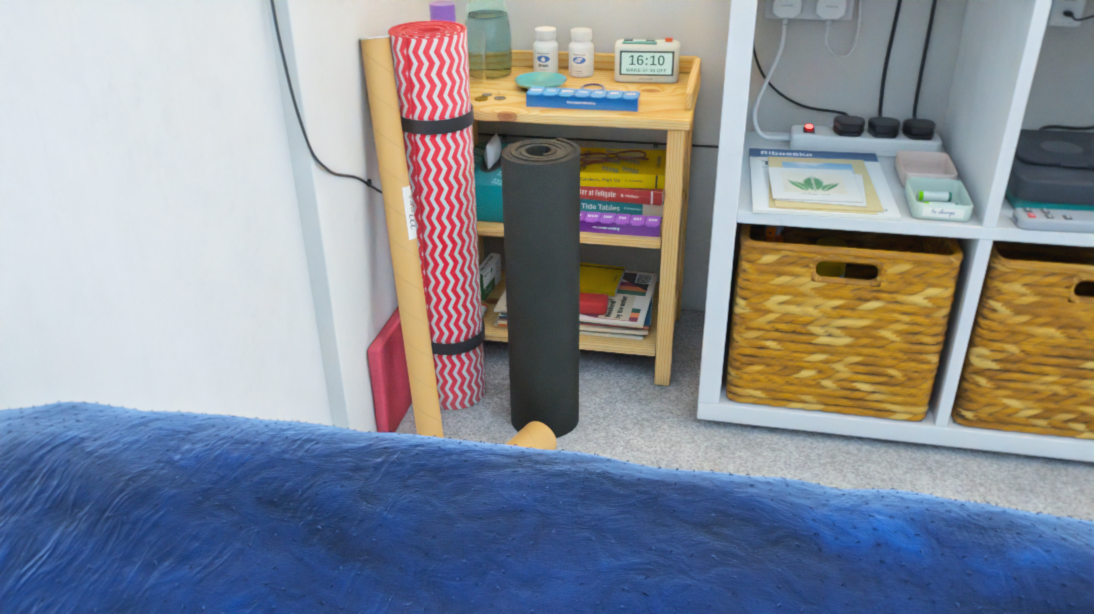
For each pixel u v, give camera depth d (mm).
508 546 485
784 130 1719
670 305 1613
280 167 1209
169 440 565
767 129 1725
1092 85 1573
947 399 1460
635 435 1569
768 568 465
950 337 1440
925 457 1505
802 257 1402
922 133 1544
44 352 812
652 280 1821
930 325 1408
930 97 1637
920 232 1338
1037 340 1381
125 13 879
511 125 1827
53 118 798
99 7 843
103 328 888
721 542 483
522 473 543
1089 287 1658
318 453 555
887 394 1482
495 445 585
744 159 1571
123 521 494
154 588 453
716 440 1553
